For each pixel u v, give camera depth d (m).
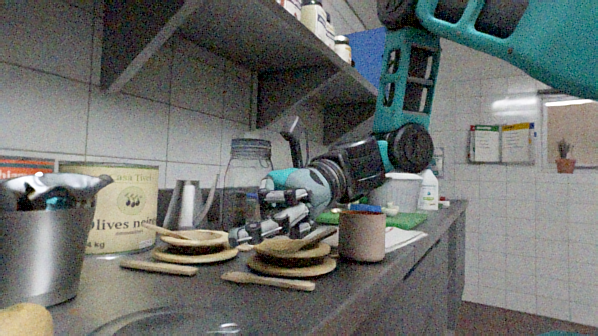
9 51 0.586
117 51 0.689
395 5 0.458
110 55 0.701
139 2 0.662
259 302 0.356
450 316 1.991
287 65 1.110
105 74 0.706
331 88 1.371
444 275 1.441
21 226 0.301
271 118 1.172
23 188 0.298
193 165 0.951
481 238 2.868
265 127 1.191
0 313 0.198
